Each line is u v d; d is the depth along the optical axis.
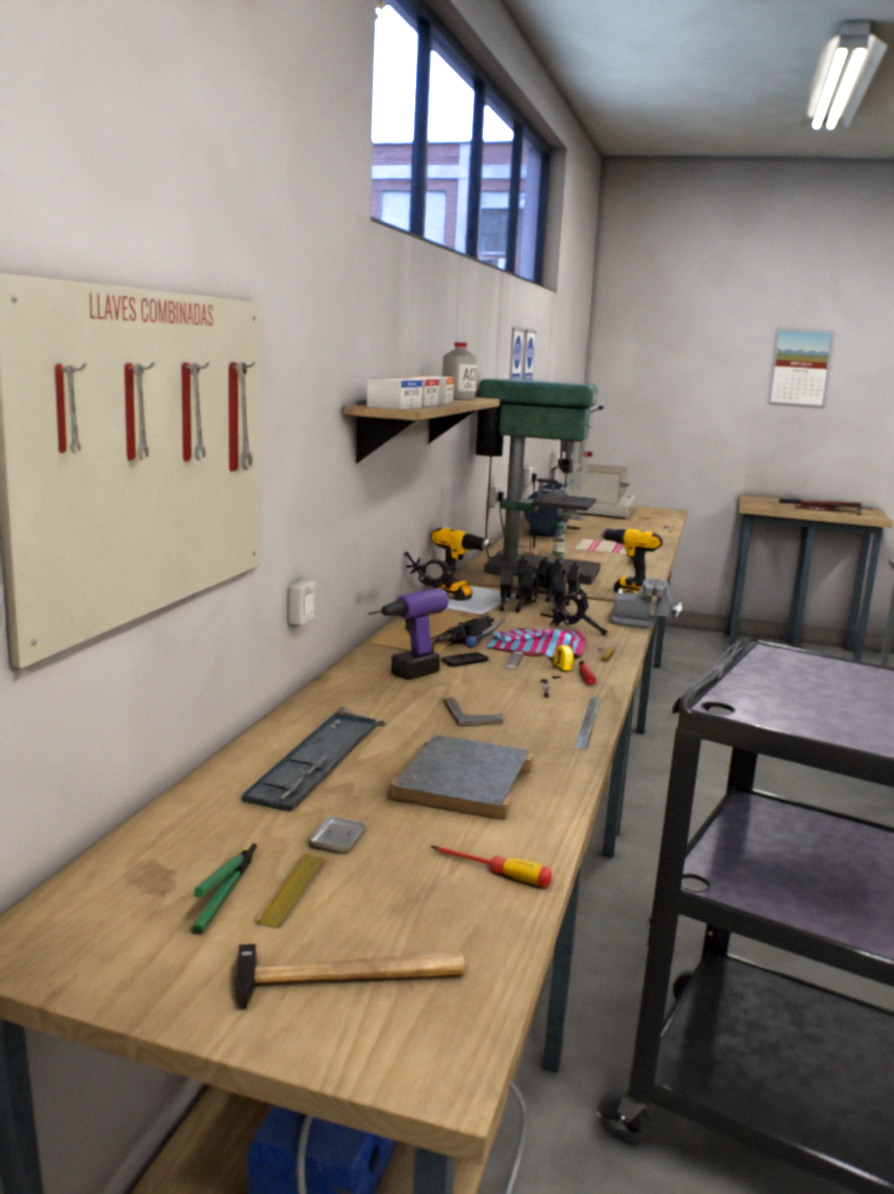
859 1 2.939
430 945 1.279
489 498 3.792
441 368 2.988
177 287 1.536
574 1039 2.359
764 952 2.746
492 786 1.691
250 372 1.771
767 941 1.755
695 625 6.075
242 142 1.671
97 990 1.150
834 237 5.330
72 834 1.436
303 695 2.166
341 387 2.240
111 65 1.303
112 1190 1.647
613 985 2.575
